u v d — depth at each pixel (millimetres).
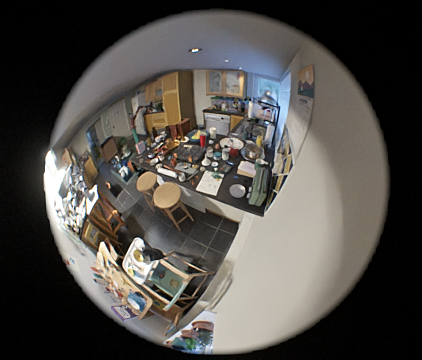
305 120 287
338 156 102
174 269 599
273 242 348
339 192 92
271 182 899
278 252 260
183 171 989
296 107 404
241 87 1684
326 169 153
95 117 1346
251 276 336
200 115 3009
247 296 214
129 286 331
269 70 874
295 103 436
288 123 661
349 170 65
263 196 673
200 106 2776
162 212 1704
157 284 572
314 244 117
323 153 171
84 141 1254
